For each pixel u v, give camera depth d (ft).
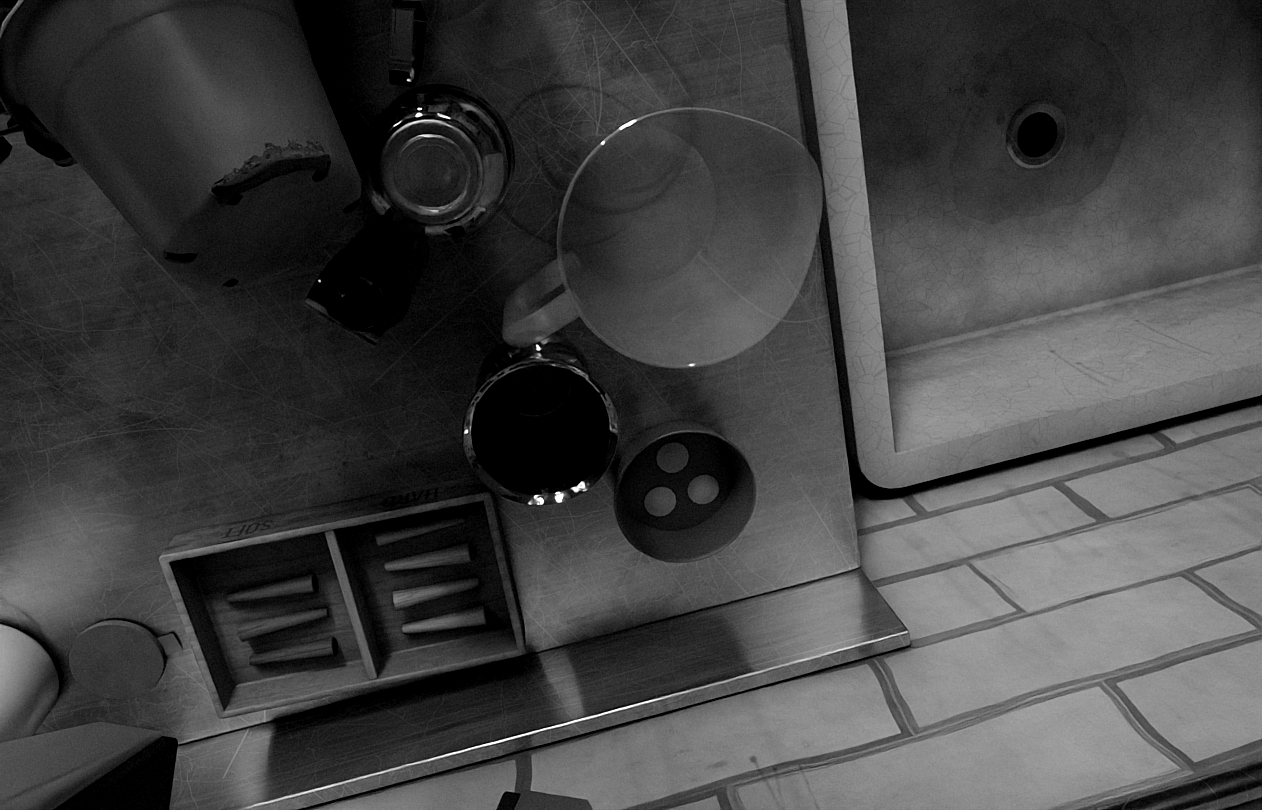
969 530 2.282
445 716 1.913
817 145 2.133
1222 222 3.162
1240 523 2.087
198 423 1.765
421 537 1.903
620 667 1.958
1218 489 2.236
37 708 1.781
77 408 1.717
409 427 1.839
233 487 1.818
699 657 1.938
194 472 1.795
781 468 2.008
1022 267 3.092
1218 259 3.207
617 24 1.657
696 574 2.060
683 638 2.013
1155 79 2.952
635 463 1.932
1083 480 2.401
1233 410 2.603
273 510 1.847
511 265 1.768
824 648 1.886
